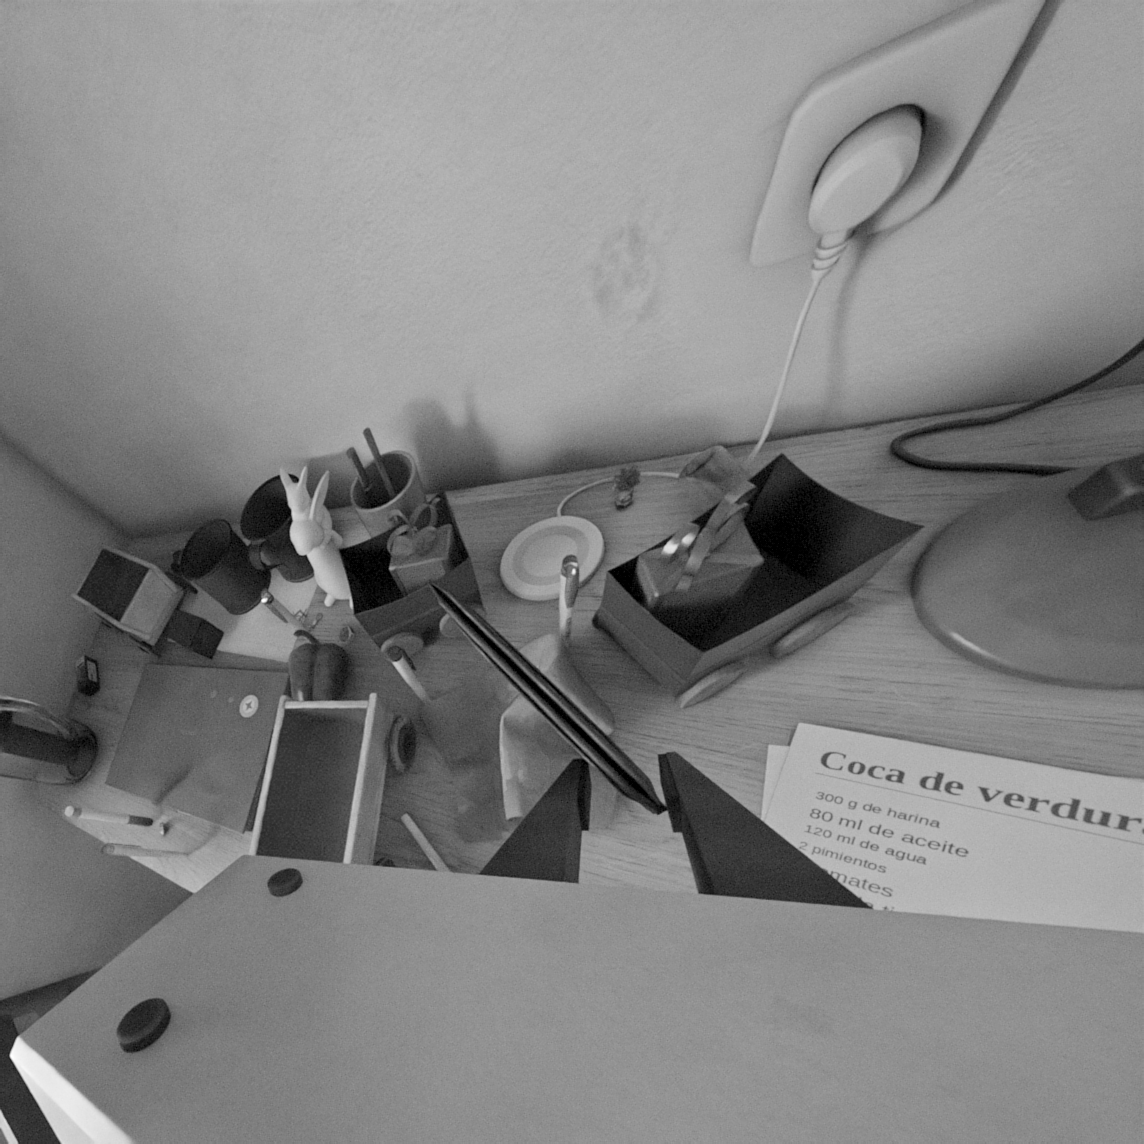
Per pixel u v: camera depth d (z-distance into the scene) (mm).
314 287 388
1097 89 209
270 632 646
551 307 351
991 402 327
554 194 293
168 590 709
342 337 422
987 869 266
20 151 358
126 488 785
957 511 313
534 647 387
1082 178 231
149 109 312
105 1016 53
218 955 59
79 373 563
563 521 450
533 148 277
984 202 247
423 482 565
